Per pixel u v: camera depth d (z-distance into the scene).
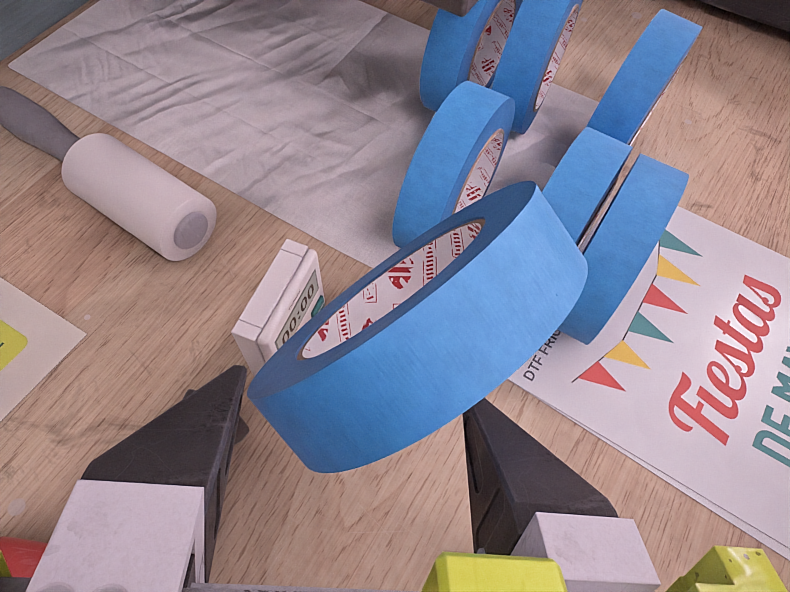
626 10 0.583
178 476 0.121
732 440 0.371
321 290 0.387
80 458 0.354
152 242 0.393
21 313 0.399
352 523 0.341
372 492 0.349
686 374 0.392
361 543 0.335
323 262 0.428
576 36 0.562
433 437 0.367
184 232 0.397
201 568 0.122
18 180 0.455
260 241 0.435
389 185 0.464
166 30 0.545
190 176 0.463
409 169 0.339
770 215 0.462
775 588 0.112
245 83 0.515
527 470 0.145
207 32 0.546
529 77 0.409
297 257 0.346
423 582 0.327
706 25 0.575
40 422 0.364
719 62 0.549
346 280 0.421
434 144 0.334
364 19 0.563
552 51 0.414
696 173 0.481
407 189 0.344
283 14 0.562
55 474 0.349
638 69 0.377
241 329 0.322
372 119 0.498
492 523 0.145
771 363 0.398
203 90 0.509
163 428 0.136
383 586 0.325
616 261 0.309
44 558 0.094
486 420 0.166
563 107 0.513
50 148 0.433
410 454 0.361
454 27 0.405
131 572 0.095
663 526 0.346
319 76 0.522
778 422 0.378
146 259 0.424
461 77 0.427
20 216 0.439
